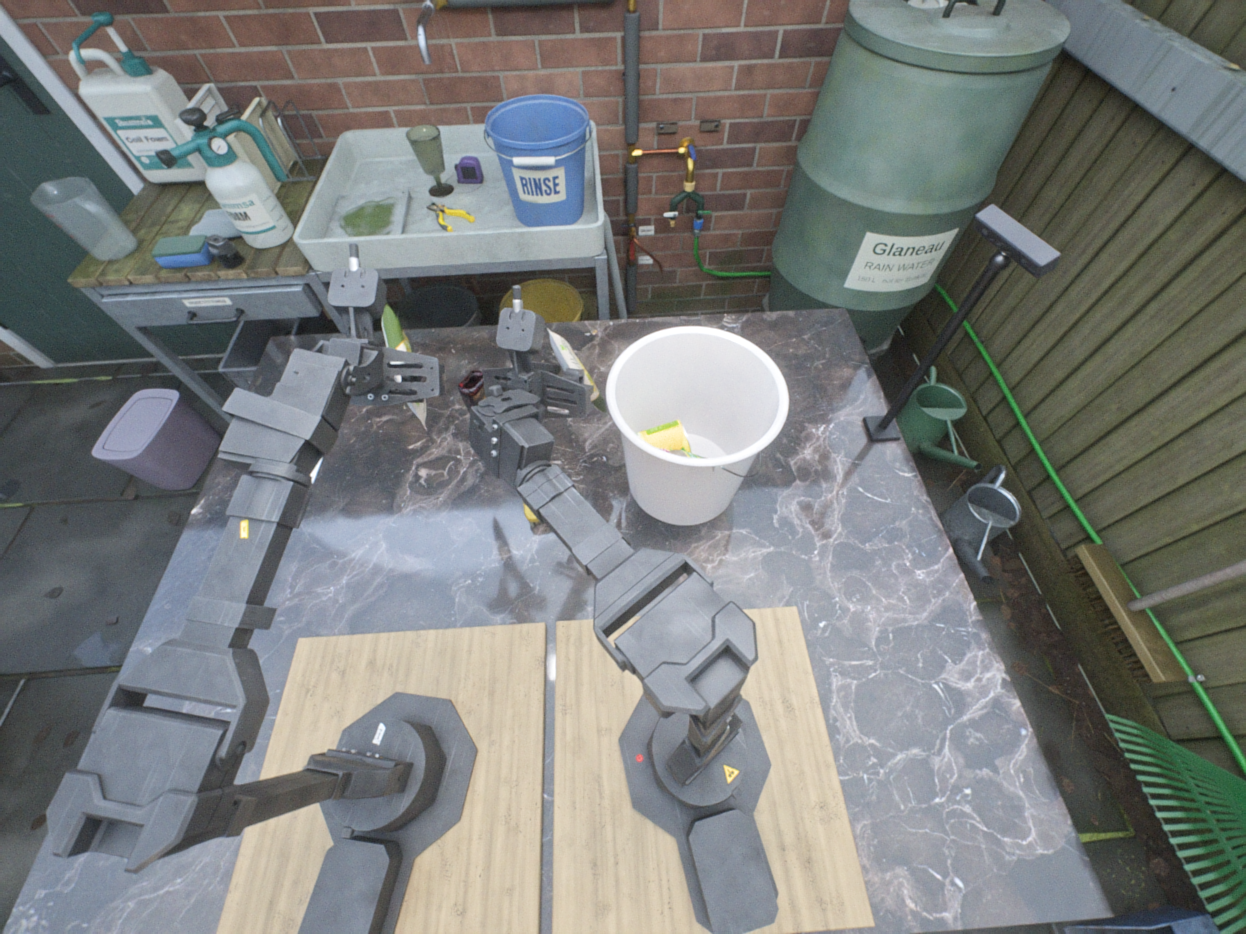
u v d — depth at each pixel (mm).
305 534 936
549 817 700
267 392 1124
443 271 1259
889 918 640
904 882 658
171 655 363
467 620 847
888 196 1232
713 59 1426
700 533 929
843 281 1445
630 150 1574
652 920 628
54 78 1338
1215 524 1128
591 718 751
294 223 1311
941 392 1820
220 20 1278
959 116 1081
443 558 908
